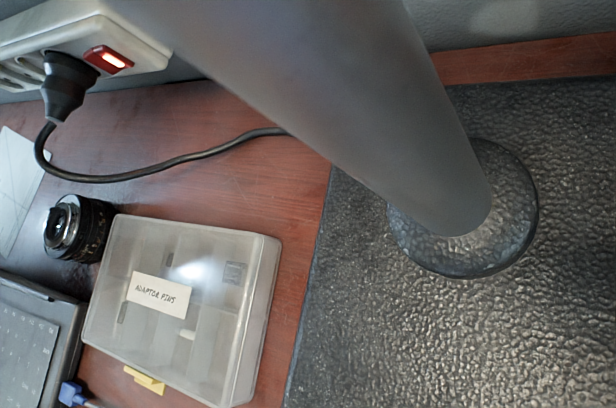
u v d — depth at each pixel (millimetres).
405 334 181
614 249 149
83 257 356
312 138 72
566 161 165
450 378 167
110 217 366
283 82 54
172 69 377
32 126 563
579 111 167
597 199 155
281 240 275
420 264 170
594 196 156
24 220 498
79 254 352
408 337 180
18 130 587
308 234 264
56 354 352
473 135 188
